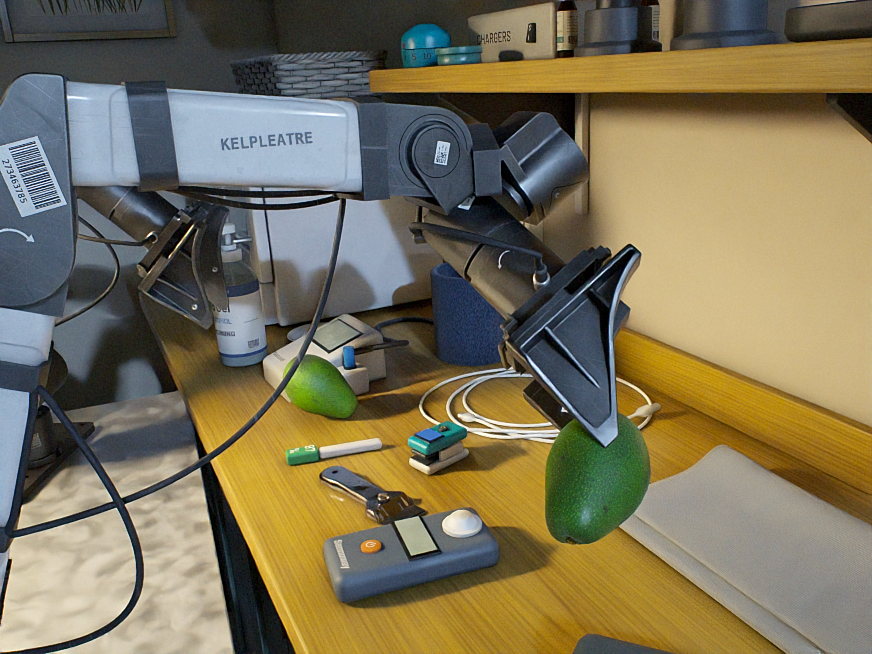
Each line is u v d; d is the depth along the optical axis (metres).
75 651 0.636
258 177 0.469
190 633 0.649
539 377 0.463
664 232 0.921
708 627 0.562
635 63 0.565
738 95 0.785
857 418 0.730
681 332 0.927
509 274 0.517
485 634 0.568
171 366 1.164
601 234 1.032
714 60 0.498
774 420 0.802
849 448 0.726
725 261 0.843
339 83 1.256
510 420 0.908
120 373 2.298
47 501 0.871
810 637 0.526
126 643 0.642
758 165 0.779
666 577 0.618
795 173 0.741
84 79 2.053
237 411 0.975
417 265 1.336
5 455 0.456
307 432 0.907
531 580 0.624
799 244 0.752
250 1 2.183
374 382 1.042
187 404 1.043
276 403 0.993
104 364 2.271
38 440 0.927
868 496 0.714
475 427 0.895
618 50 0.676
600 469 0.453
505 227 0.530
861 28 0.422
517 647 0.553
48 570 0.745
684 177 0.874
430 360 1.110
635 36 0.681
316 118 0.471
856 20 0.423
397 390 1.012
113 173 0.431
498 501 0.740
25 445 0.446
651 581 0.615
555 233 1.130
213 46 2.172
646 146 0.921
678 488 0.710
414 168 0.493
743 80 0.480
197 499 0.857
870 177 0.673
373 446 0.850
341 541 0.645
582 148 1.015
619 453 0.460
